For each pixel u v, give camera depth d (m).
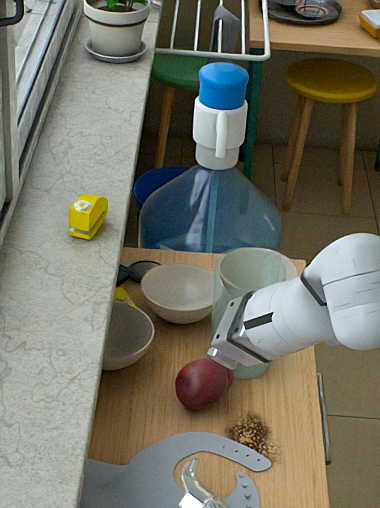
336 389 2.787
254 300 1.100
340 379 2.822
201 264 1.804
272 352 1.101
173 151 3.840
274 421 1.486
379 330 0.936
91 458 1.405
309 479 1.396
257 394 1.532
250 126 3.316
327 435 1.595
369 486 2.501
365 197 3.644
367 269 0.939
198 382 1.452
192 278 1.700
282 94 3.824
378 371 2.860
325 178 3.740
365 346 0.949
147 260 1.791
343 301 0.945
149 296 1.663
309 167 3.801
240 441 1.449
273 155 3.862
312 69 3.407
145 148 3.846
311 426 1.482
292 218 3.499
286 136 3.916
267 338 1.079
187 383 1.460
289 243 3.370
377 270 0.941
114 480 1.371
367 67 3.753
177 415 1.485
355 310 0.938
